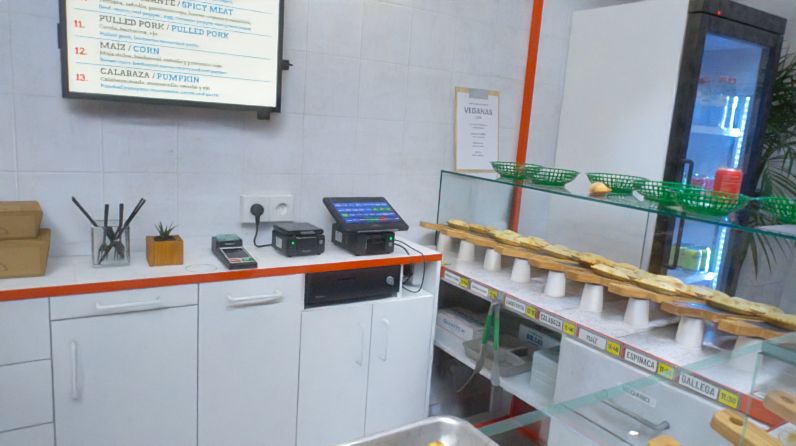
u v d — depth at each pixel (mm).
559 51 2435
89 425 1423
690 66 2000
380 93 2008
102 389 1423
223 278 1532
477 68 2217
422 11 2035
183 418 1551
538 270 1977
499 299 1690
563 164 2499
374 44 1959
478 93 2228
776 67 2295
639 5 2158
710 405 1163
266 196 1816
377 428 1926
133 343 1442
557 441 1515
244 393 1635
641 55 2159
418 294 1942
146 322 1449
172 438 1545
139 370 1463
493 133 2290
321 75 1877
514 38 2288
